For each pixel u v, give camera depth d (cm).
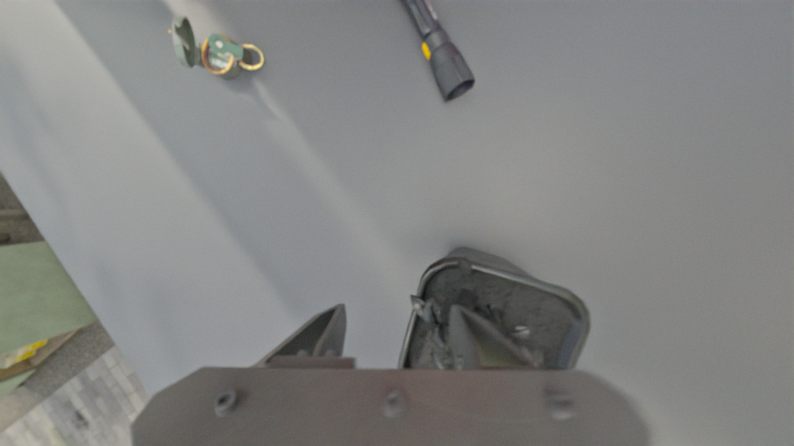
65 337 150.6
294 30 34.1
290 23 34.1
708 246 28.3
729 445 30.5
